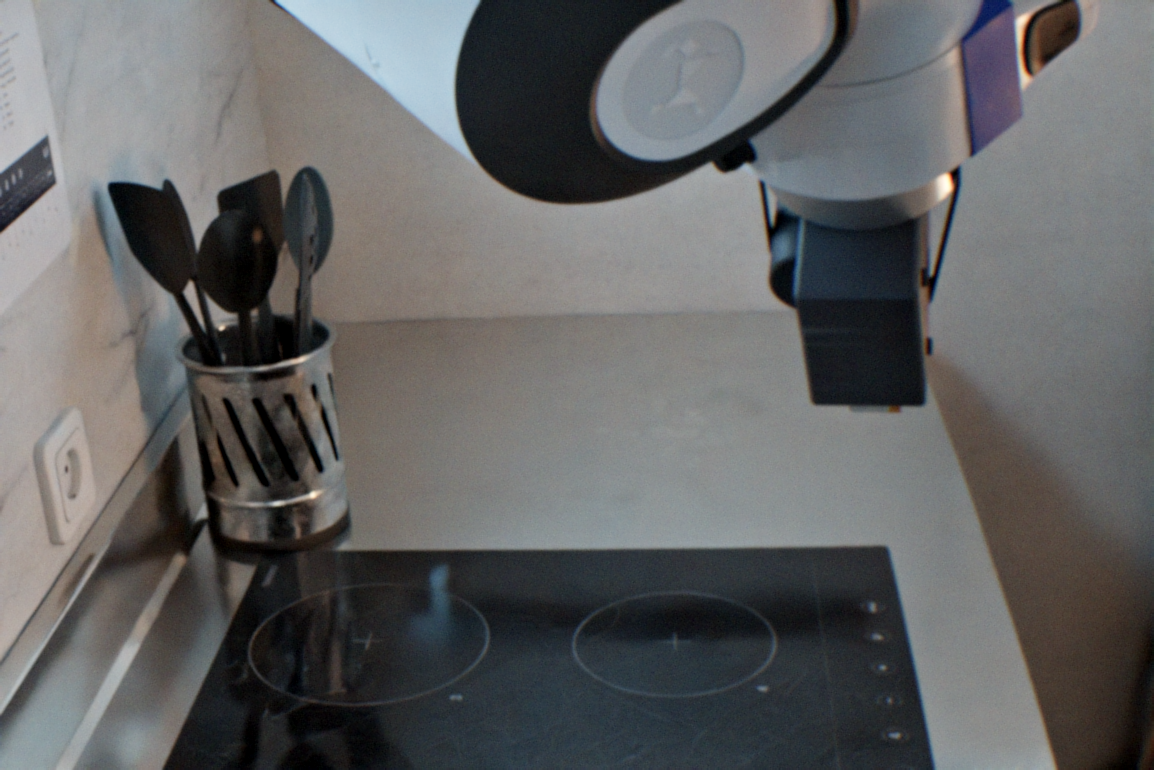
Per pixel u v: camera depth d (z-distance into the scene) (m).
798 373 1.616
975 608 1.162
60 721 1.172
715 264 1.797
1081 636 1.847
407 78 0.393
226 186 1.714
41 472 1.199
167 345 1.508
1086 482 1.765
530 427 1.592
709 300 1.817
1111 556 1.792
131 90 1.425
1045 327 1.706
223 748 1.159
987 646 1.112
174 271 1.339
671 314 1.816
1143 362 1.683
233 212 1.292
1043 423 1.753
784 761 1.032
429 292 1.910
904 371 0.475
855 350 0.476
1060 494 1.782
